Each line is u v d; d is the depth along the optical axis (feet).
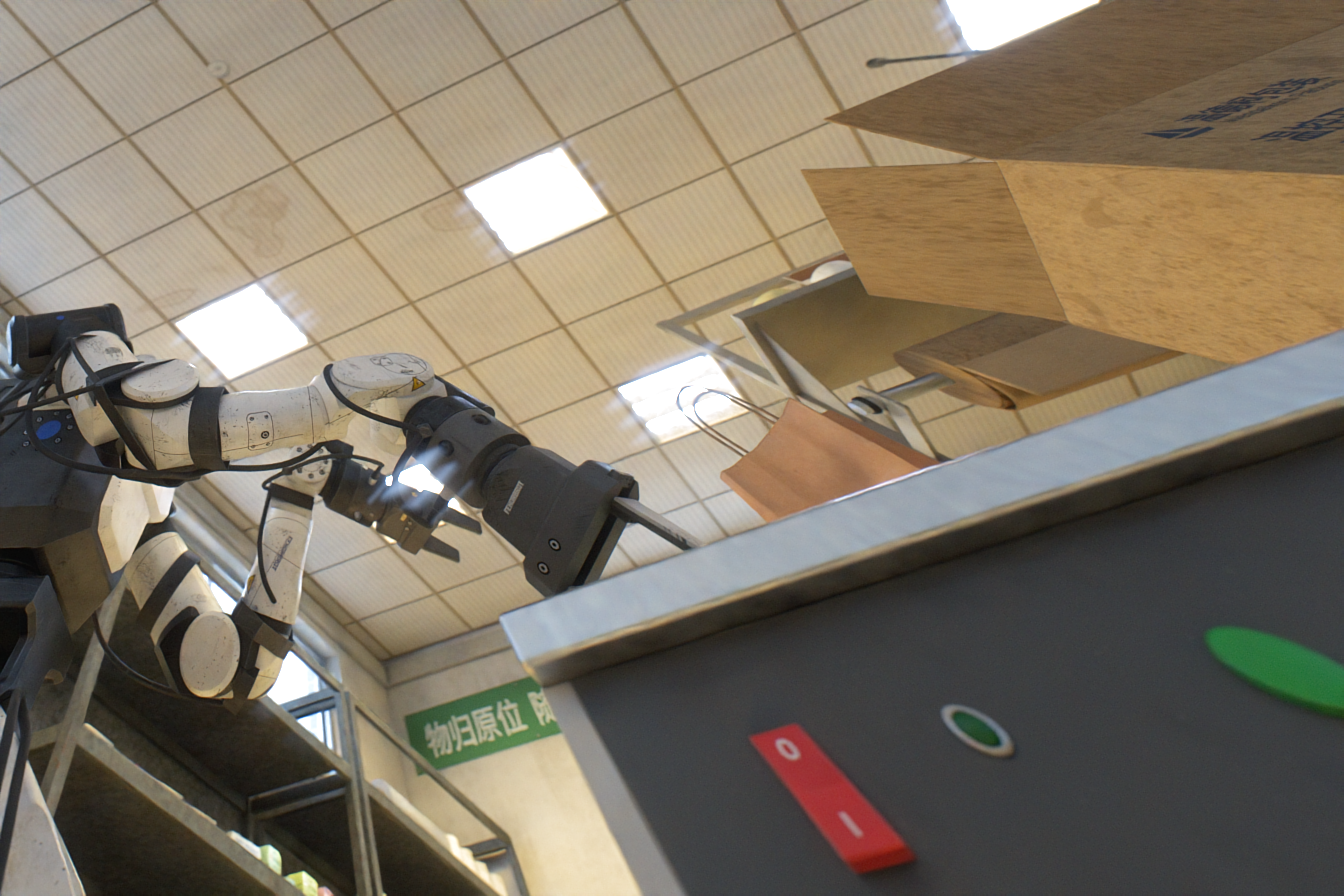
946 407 8.370
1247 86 1.388
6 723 0.951
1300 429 0.589
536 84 7.171
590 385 8.396
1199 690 0.485
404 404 1.494
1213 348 1.415
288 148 7.477
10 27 7.114
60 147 7.530
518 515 1.127
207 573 5.859
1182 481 0.610
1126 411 0.661
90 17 7.051
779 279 3.974
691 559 0.733
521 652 0.724
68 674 5.126
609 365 8.293
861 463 1.270
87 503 1.634
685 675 0.660
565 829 7.001
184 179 7.618
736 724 0.601
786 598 0.668
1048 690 0.524
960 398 2.464
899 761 0.526
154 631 1.893
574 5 6.900
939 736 0.529
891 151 7.322
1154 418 0.642
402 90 7.230
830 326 2.930
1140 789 0.455
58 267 8.030
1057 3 6.780
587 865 6.635
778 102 7.175
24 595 1.350
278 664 1.748
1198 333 1.421
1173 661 0.506
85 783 3.863
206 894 4.188
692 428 8.569
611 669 0.699
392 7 6.950
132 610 5.041
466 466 1.225
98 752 3.662
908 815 0.495
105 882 4.172
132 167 7.591
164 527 2.299
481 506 1.269
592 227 7.694
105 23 7.072
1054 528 0.628
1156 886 0.415
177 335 8.300
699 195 7.534
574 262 7.838
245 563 8.778
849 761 0.540
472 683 9.042
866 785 0.522
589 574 1.050
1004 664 0.551
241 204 7.703
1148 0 1.766
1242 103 1.340
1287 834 0.410
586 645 0.699
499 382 8.409
